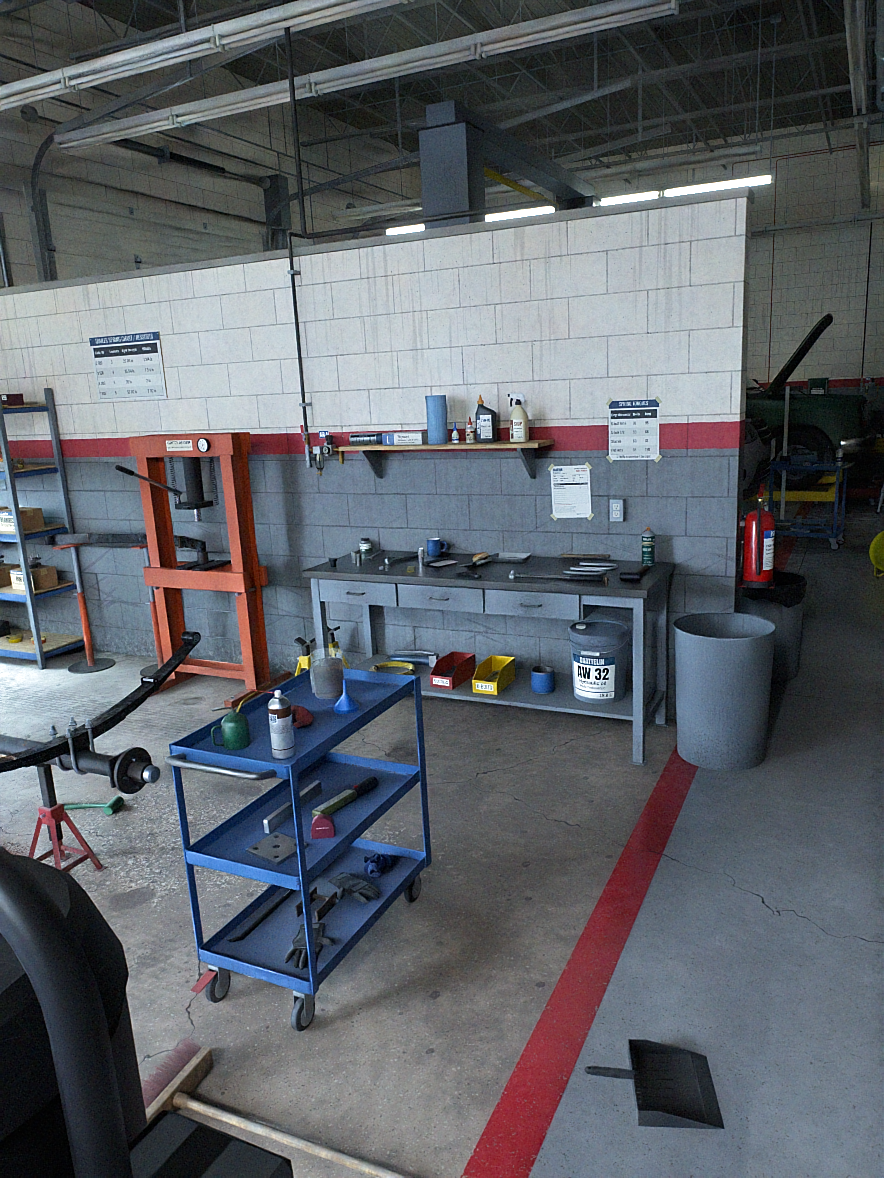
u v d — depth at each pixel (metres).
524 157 7.015
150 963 2.899
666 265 4.174
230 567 5.431
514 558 4.650
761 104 10.365
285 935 2.782
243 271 5.210
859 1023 2.474
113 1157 0.261
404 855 3.201
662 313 4.233
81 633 6.592
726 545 4.363
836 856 3.318
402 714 4.980
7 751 3.366
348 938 2.750
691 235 4.094
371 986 2.732
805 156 13.358
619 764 4.198
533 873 3.311
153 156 8.896
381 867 3.107
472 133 5.955
